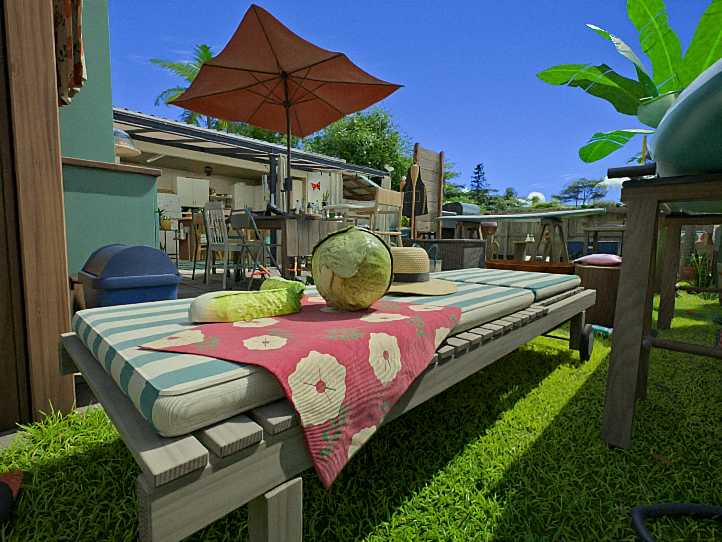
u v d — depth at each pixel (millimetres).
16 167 893
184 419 374
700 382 1320
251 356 462
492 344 863
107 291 1079
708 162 804
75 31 1215
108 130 1627
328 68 3598
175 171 10197
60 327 975
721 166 826
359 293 706
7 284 926
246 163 8910
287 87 4149
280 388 461
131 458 819
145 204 1757
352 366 515
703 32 3002
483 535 611
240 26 2818
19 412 962
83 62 1148
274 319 675
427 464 816
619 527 642
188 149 7875
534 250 3705
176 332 580
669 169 942
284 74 3892
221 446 369
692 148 719
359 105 4281
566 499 717
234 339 540
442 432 946
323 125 4823
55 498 707
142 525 338
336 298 711
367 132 22004
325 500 713
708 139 653
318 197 10652
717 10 2890
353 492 729
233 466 383
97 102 1590
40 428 961
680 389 1257
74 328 716
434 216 5043
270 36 3070
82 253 1591
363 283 701
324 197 10714
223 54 3114
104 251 1236
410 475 792
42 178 926
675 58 3383
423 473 780
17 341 949
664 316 2114
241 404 423
